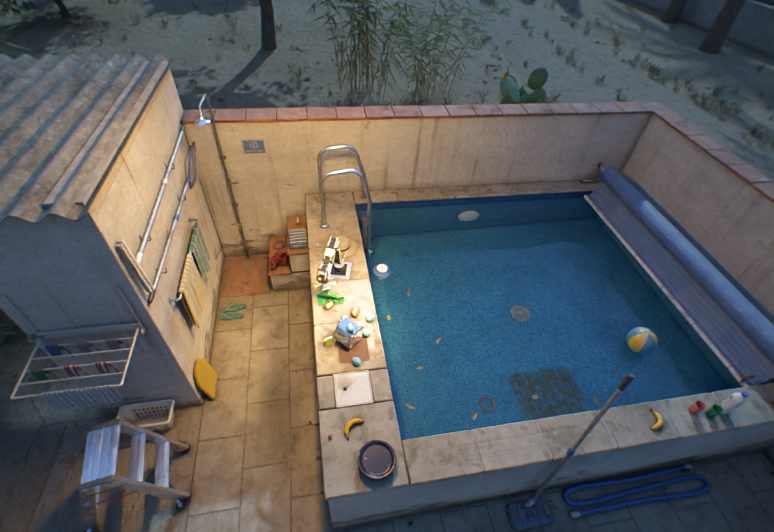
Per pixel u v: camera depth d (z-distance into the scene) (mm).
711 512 3415
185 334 3484
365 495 2653
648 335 3413
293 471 3443
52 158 2371
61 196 2104
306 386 3986
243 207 4667
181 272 3517
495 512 3318
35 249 2275
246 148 4153
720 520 3377
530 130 4583
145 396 3528
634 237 4502
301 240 4467
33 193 2117
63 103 2968
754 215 3699
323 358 3185
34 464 3365
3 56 3463
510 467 2706
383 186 4792
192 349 3634
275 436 3636
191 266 3502
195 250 3644
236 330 4391
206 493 3291
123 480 2701
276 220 4881
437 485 2778
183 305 3496
